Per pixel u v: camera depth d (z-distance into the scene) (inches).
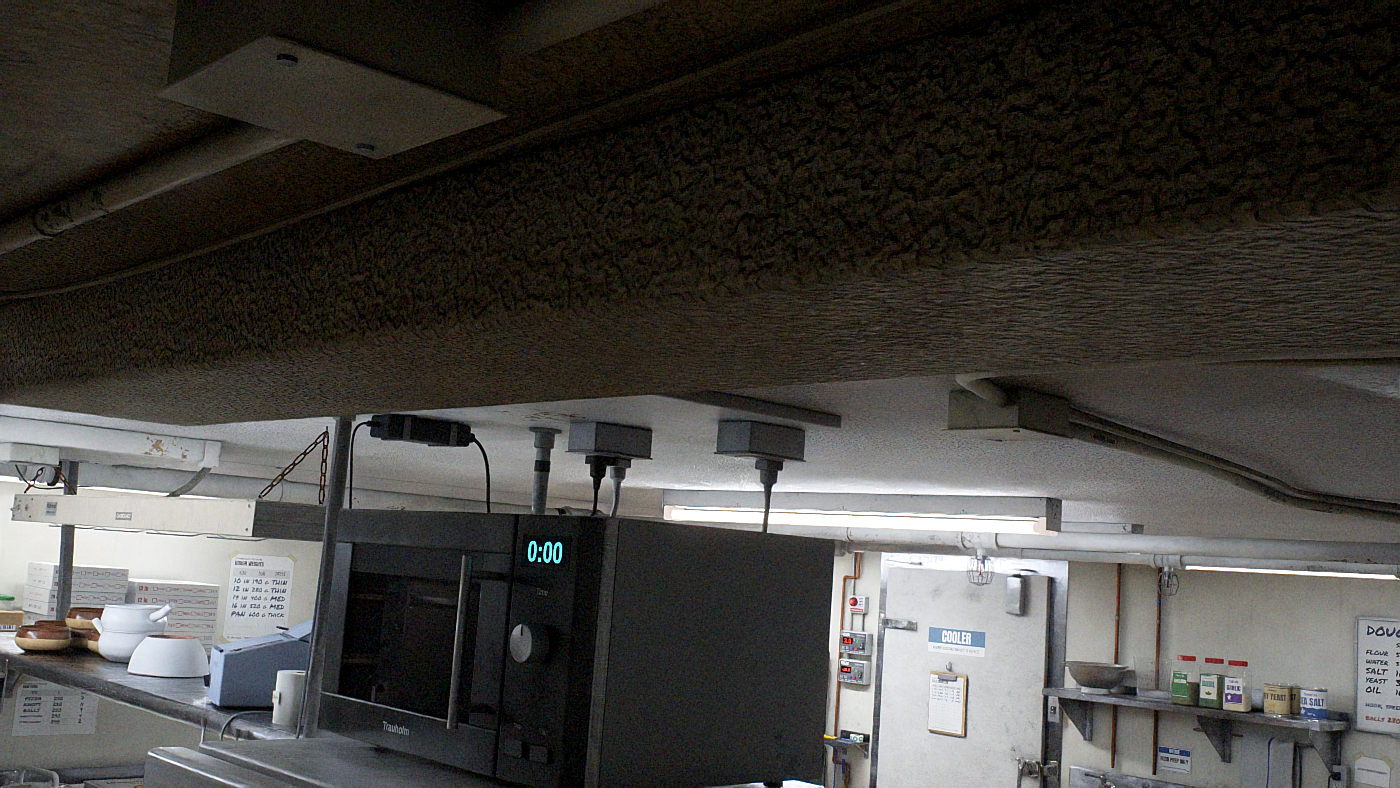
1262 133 17.78
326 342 35.70
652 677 56.76
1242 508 122.11
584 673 54.46
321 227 36.75
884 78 22.71
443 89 21.66
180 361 42.43
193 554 220.92
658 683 56.97
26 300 54.54
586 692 54.49
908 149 22.12
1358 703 212.82
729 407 69.08
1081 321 25.03
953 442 84.43
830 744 280.00
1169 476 96.66
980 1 21.06
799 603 62.99
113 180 34.09
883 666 279.06
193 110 29.23
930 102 21.92
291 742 66.73
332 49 20.34
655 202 26.62
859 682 282.67
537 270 29.19
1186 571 236.69
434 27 21.55
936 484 119.53
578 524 54.82
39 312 53.04
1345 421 63.36
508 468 138.90
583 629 54.53
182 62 22.09
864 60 23.13
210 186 35.48
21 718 202.29
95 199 34.95
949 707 265.40
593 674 54.82
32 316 53.60
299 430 110.38
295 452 137.63
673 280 25.91
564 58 24.68
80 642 120.50
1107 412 66.04
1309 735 207.92
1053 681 252.27
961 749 262.75
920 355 29.95
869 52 23.23
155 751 62.69
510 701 56.47
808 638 63.30
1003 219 20.57
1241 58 18.14
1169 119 18.78
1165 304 23.12
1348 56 17.10
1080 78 19.92
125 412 58.75
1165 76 18.92
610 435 80.32
